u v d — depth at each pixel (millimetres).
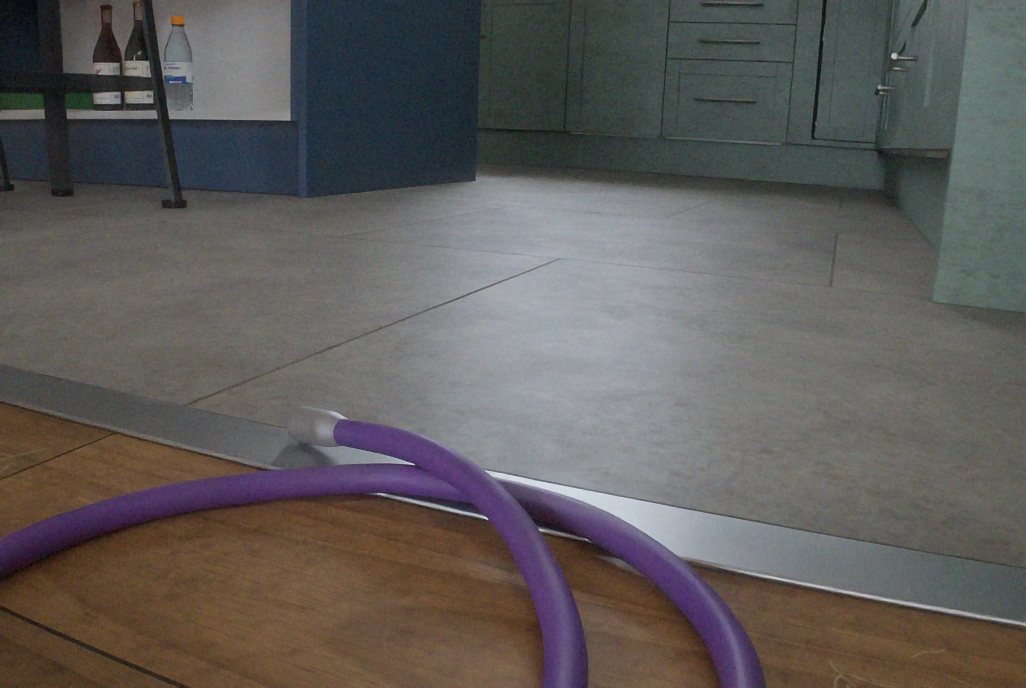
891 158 2674
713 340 602
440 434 396
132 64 1821
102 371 467
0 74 1078
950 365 559
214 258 870
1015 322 717
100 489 317
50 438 365
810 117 2987
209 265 827
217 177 1707
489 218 1357
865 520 319
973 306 780
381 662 223
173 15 1864
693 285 823
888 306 762
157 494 292
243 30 1800
